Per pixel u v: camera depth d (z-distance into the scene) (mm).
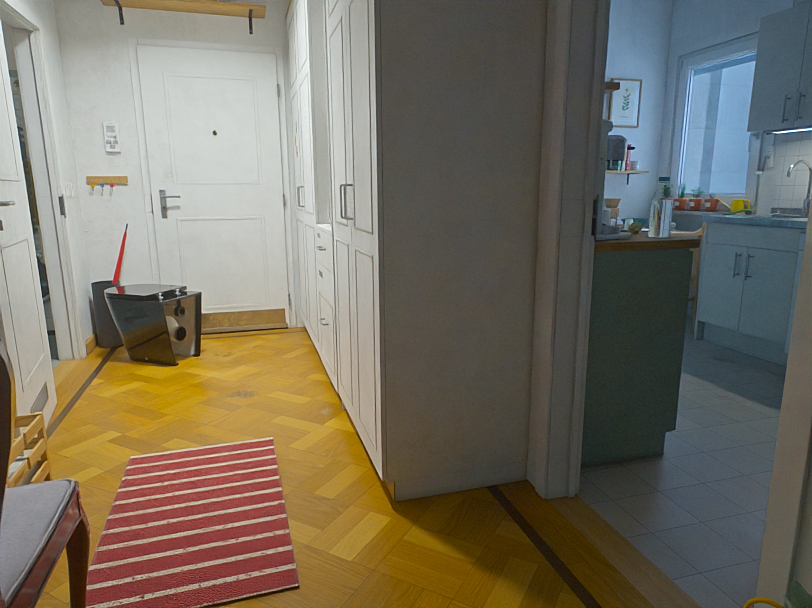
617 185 5015
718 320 3847
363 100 1848
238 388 3128
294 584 1567
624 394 2206
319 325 3338
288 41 3980
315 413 2772
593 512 1916
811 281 1006
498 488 2071
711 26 4453
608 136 2077
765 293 3491
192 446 2426
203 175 4065
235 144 4086
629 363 2184
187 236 4115
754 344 3664
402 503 1976
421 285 1851
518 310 1975
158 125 3920
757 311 3553
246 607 1492
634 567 1640
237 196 4160
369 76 1742
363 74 1824
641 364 2201
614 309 2113
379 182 1746
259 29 4011
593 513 1910
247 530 1816
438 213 1819
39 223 3624
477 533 1802
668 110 4939
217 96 3990
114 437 2521
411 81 1711
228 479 2135
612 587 1559
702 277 3960
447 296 1886
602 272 2066
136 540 1770
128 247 4045
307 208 3540
